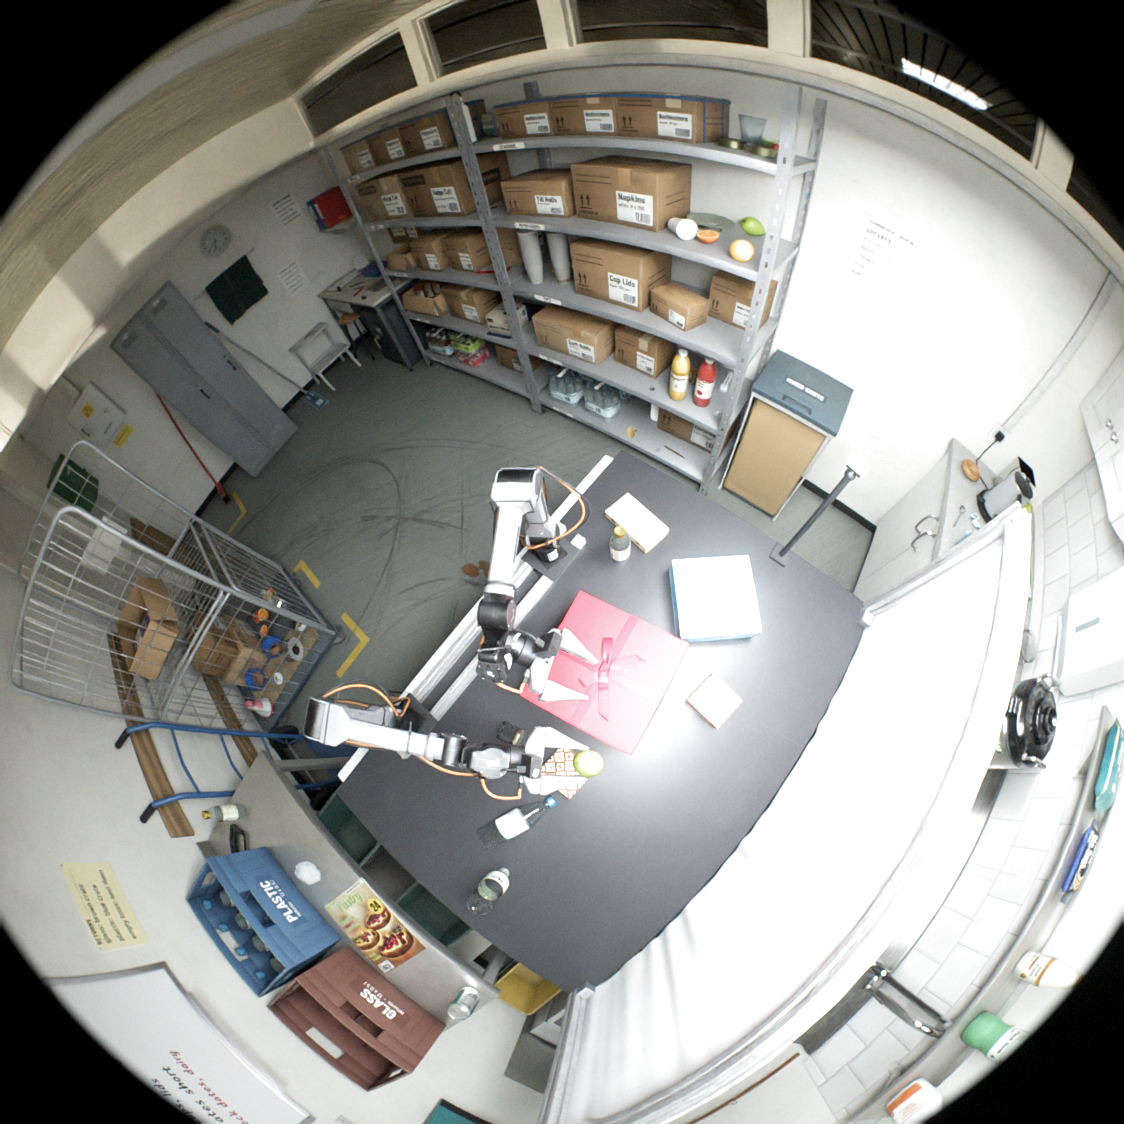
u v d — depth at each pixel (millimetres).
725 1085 163
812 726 908
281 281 2169
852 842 459
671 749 952
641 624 960
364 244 2445
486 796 964
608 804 920
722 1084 166
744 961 425
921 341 905
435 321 2217
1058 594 616
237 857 716
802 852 568
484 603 675
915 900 239
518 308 1924
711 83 526
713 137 628
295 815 901
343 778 1021
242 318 2105
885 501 1641
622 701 898
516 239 1499
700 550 1144
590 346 1725
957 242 492
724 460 2157
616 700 901
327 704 638
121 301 1101
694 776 916
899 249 690
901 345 988
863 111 326
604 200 996
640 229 1034
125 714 873
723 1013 330
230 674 1658
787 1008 230
